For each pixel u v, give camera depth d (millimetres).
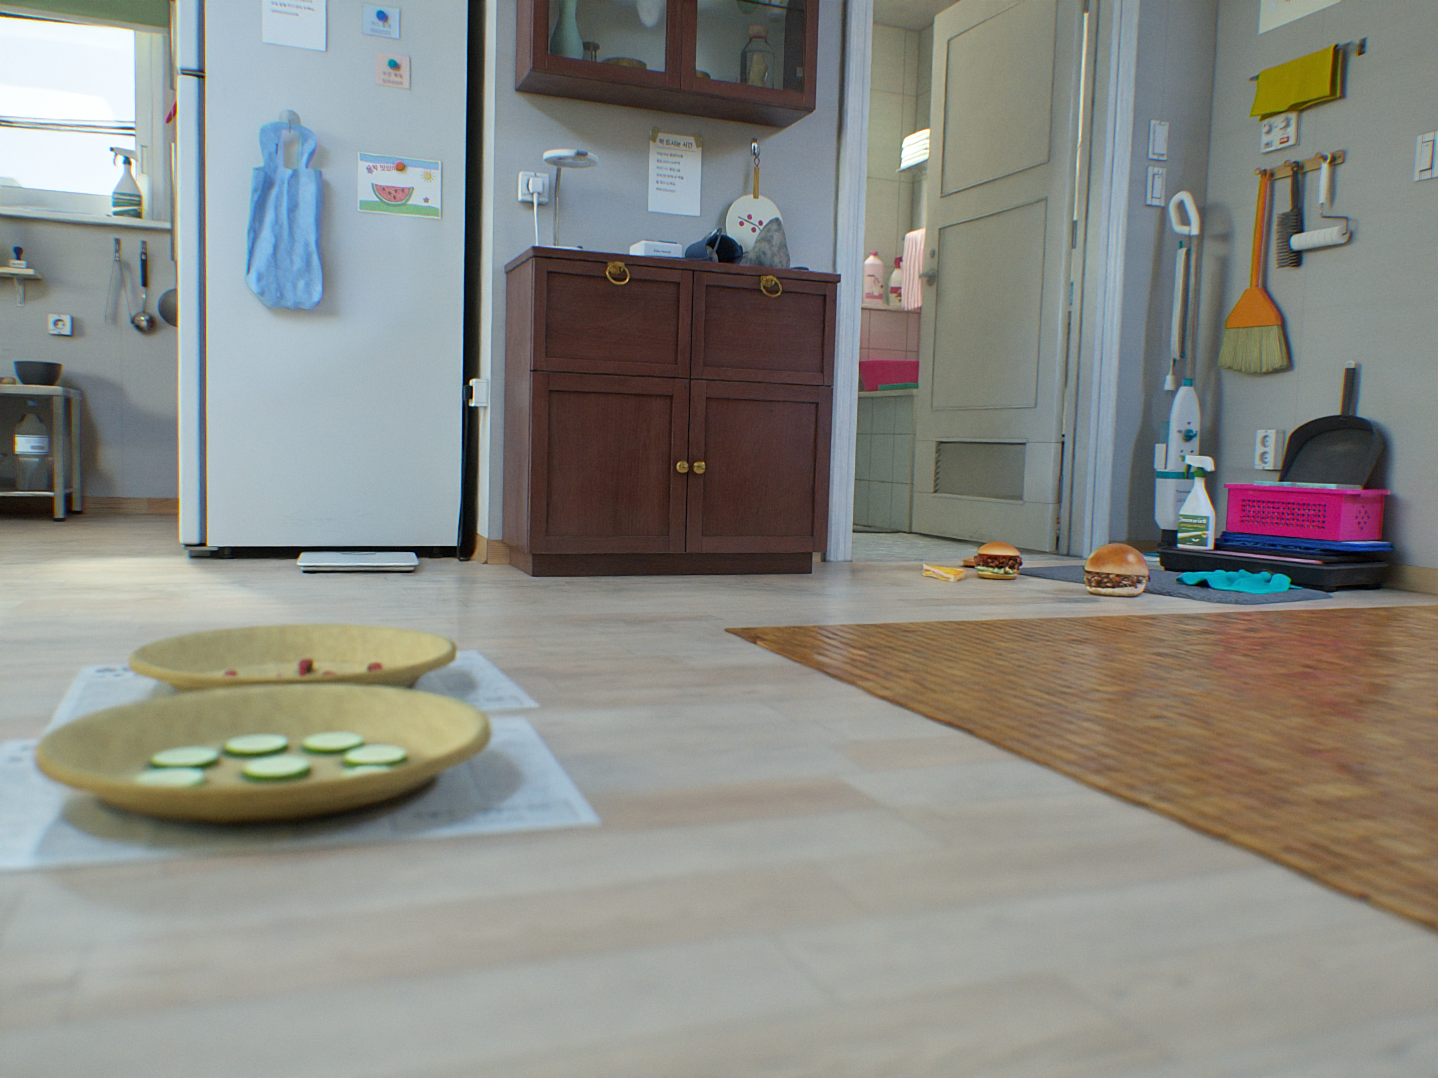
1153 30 3692
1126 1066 639
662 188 3164
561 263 2739
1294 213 3440
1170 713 1504
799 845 978
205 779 1089
